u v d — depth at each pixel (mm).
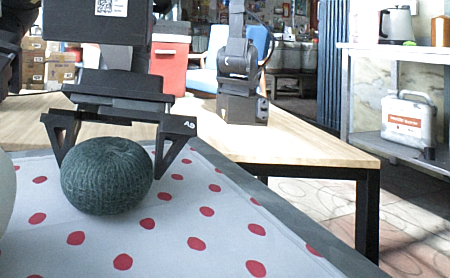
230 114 599
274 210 217
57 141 235
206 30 6059
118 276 149
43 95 766
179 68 1260
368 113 1763
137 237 179
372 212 446
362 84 1808
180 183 247
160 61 1227
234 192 238
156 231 185
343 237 955
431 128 1254
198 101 795
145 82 241
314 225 201
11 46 245
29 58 2385
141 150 227
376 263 442
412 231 1006
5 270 149
